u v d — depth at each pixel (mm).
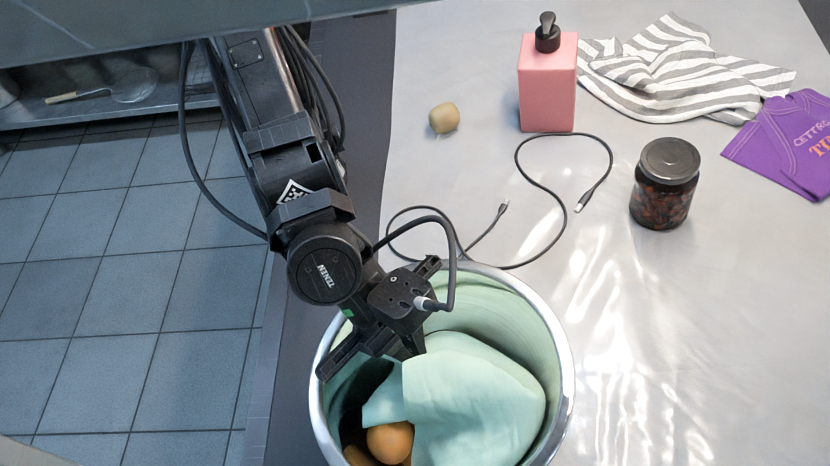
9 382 1870
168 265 2014
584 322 746
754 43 950
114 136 2435
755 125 854
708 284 744
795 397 656
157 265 2022
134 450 1671
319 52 1142
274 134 525
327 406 617
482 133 949
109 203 2227
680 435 655
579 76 978
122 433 1706
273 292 858
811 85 885
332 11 62
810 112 854
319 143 538
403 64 1074
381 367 719
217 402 1705
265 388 778
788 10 976
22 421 1786
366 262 572
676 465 639
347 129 1010
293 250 487
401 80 1052
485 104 983
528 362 673
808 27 948
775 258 747
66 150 2440
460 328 732
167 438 1673
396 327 515
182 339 1843
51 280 2070
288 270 490
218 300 1899
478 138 945
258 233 563
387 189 919
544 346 626
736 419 654
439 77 1038
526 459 564
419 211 887
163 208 2164
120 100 2215
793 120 826
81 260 2096
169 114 2450
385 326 586
